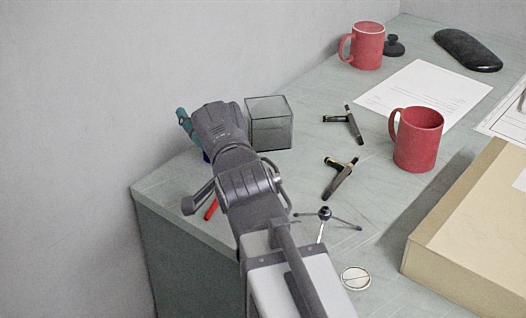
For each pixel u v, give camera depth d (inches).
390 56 53.82
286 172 39.03
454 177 38.76
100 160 35.56
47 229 33.99
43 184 32.38
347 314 21.04
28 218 32.38
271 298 21.52
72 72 30.95
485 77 51.10
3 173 29.67
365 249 33.12
